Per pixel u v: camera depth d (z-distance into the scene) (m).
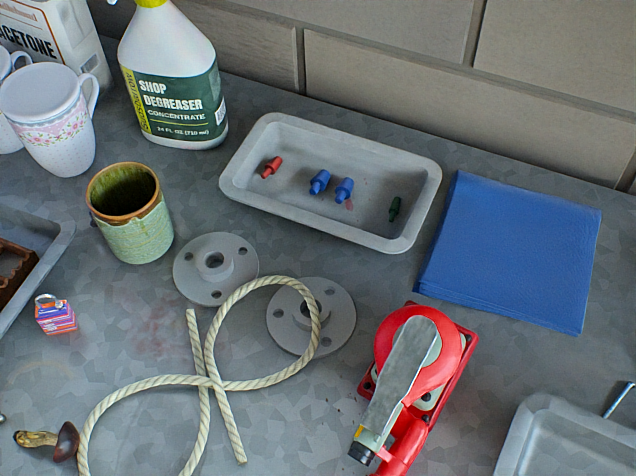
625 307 0.707
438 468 0.621
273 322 0.699
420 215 0.740
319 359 0.682
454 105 0.822
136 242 0.704
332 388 0.665
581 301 0.706
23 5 0.758
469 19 0.726
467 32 0.740
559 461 0.619
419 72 0.805
